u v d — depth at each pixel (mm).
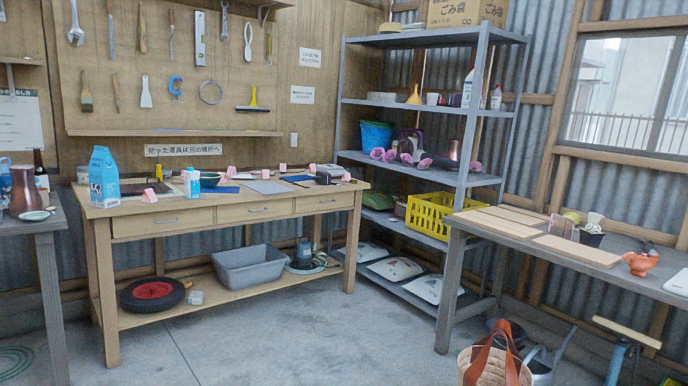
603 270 1555
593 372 2225
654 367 1930
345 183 2641
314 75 2908
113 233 1818
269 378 1978
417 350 2297
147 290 2277
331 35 2914
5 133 1923
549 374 1867
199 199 2001
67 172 2118
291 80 2802
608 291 2197
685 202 1906
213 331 2320
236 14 2459
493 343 2200
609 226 2142
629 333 1604
